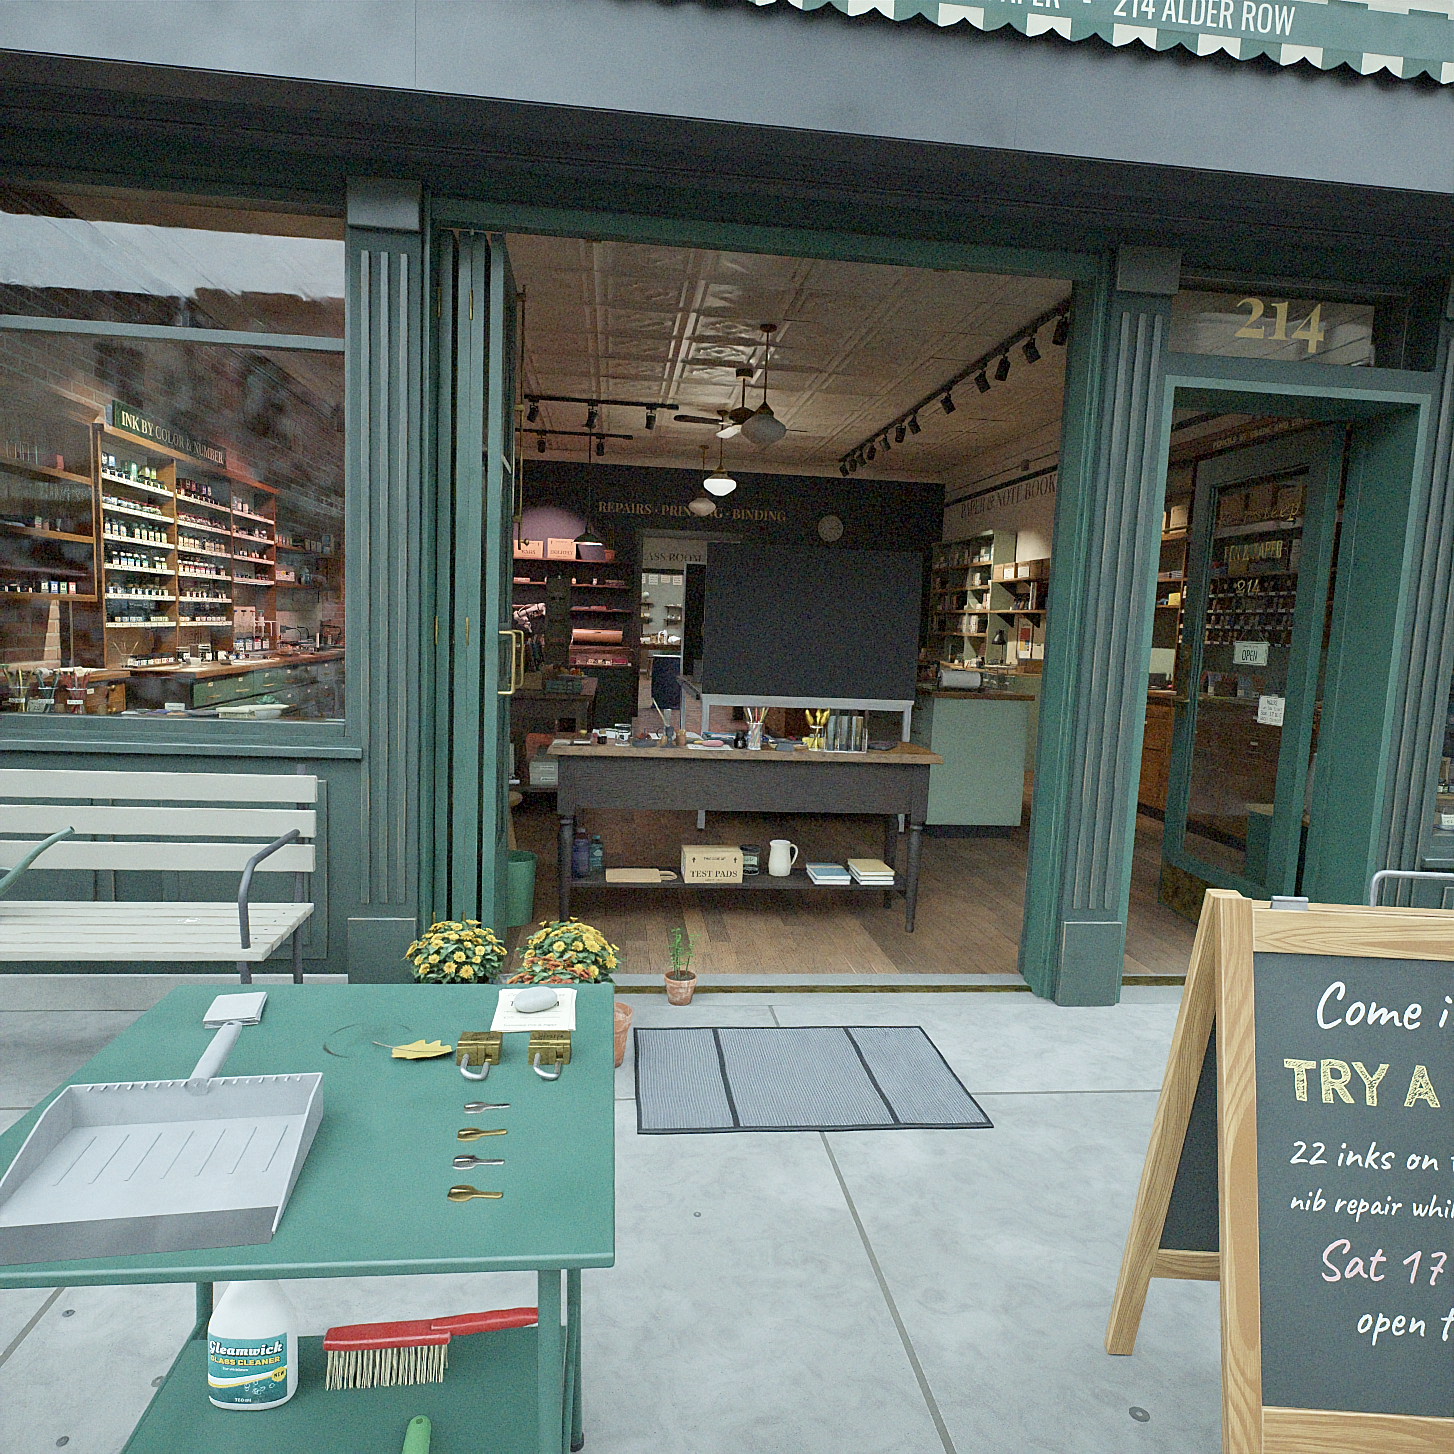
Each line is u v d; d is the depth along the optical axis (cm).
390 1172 92.9
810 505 1229.1
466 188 281.8
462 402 302.1
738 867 396.4
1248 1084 133.9
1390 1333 130.3
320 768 294.8
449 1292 178.7
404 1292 178.2
